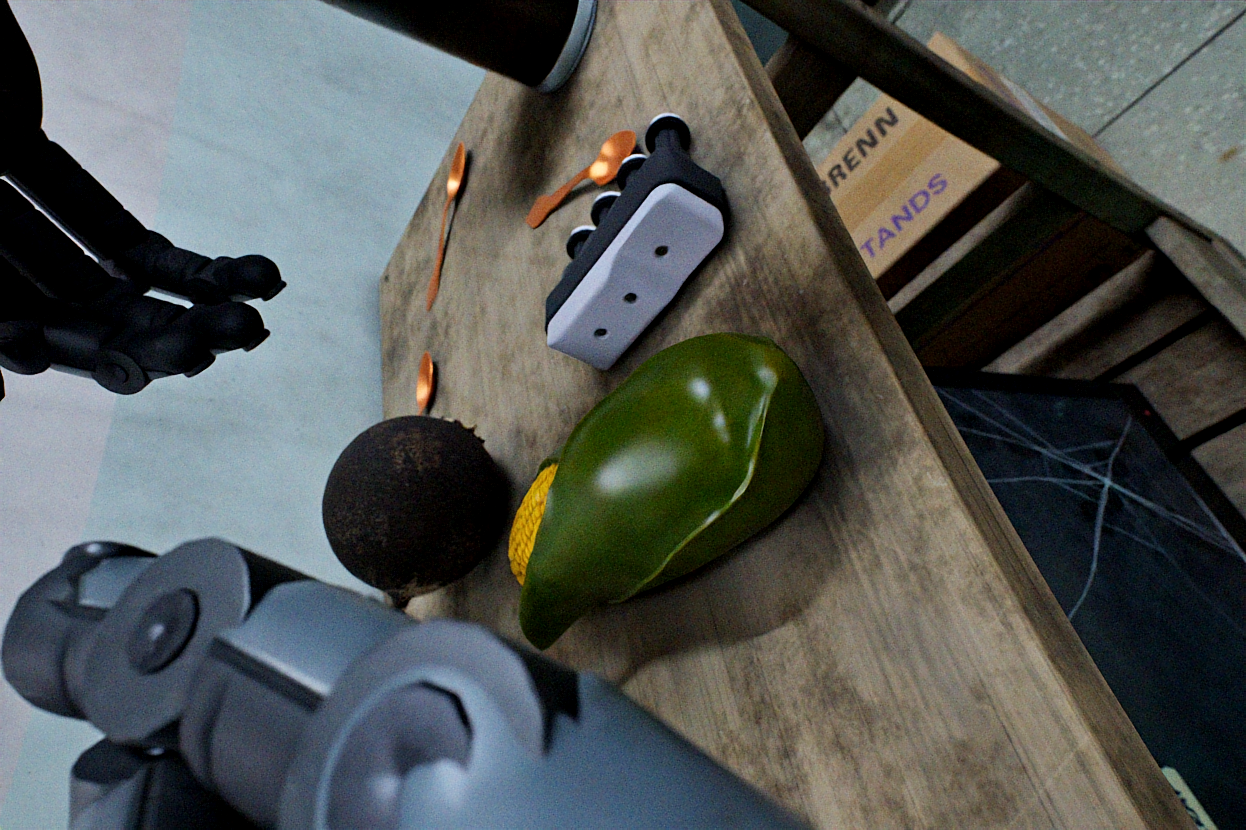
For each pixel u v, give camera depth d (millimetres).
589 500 233
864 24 559
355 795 59
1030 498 673
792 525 244
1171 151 926
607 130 399
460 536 363
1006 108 646
